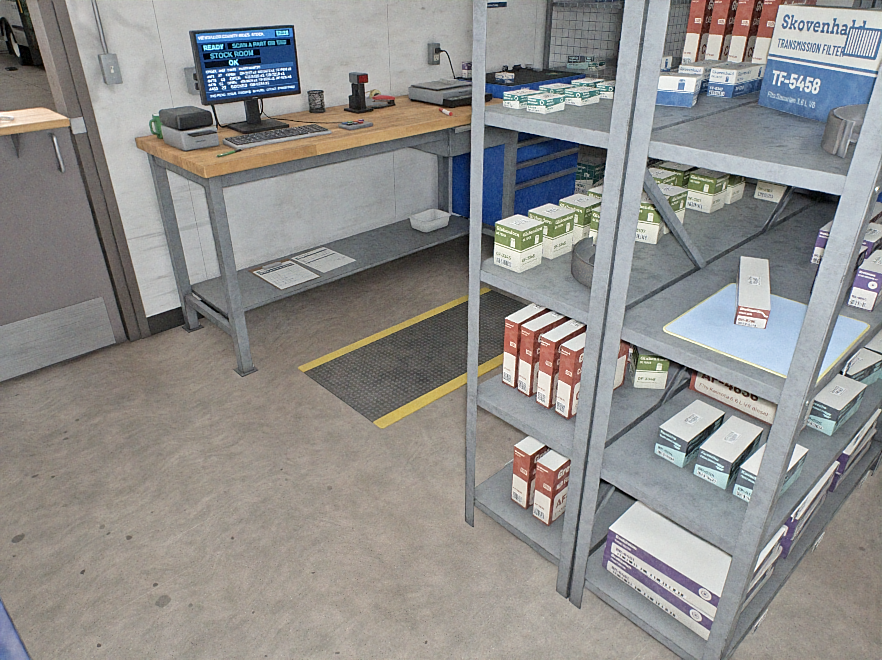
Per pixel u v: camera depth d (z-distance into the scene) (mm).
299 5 3053
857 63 1183
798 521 1702
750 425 1532
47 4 2396
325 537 2000
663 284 1519
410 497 2149
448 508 2103
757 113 1362
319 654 1657
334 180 3535
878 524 2025
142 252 2959
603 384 1430
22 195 2564
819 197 2064
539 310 1778
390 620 1742
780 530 1653
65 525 2054
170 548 1968
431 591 1822
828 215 1930
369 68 3436
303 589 1832
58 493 2181
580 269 1515
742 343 1270
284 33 2823
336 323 3220
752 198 2080
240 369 2826
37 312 2753
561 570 1768
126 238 2889
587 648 1664
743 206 2011
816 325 1049
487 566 1897
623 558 1665
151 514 2092
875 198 953
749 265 1490
